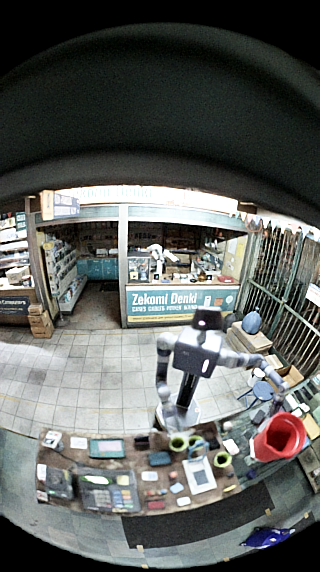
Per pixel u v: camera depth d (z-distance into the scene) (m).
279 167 0.229
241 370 2.410
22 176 0.237
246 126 0.130
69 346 2.603
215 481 0.521
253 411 0.955
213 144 0.216
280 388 0.837
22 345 2.358
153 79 0.063
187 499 0.418
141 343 2.903
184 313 3.356
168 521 0.504
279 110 0.069
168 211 2.435
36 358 2.197
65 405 1.634
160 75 0.057
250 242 2.898
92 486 0.410
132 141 0.227
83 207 2.155
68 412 1.557
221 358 0.959
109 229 4.978
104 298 4.239
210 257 4.632
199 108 0.113
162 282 2.994
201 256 5.277
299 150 0.132
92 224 4.595
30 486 0.472
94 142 0.212
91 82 0.054
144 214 2.394
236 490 0.434
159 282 3.015
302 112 0.057
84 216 2.221
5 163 0.167
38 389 1.715
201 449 0.736
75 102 0.082
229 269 3.741
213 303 3.383
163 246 5.586
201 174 0.326
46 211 0.848
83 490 0.373
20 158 0.179
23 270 2.635
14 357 2.064
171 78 0.062
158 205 2.338
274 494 0.568
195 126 0.162
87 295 4.311
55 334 2.808
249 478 0.474
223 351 0.986
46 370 2.047
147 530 0.378
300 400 0.943
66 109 0.090
